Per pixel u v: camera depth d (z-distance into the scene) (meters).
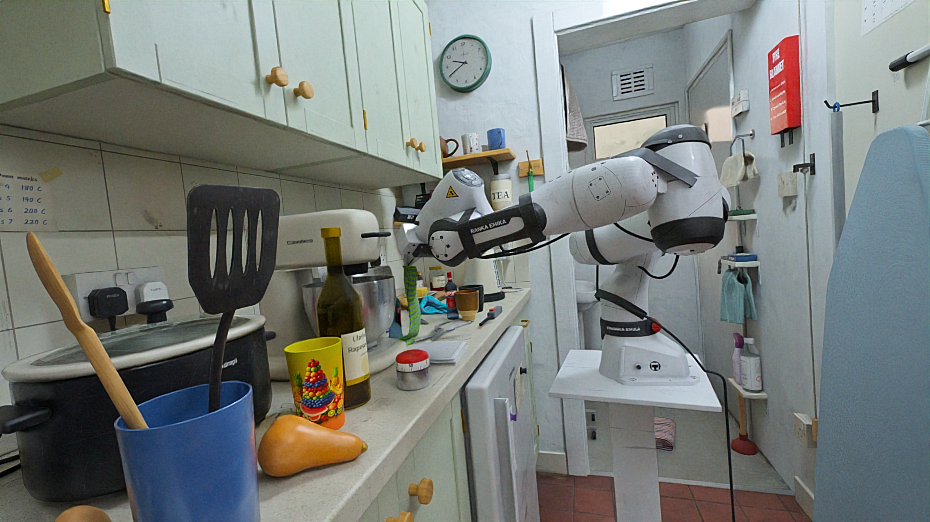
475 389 0.846
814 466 1.454
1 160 0.635
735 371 1.936
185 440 0.323
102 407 0.440
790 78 1.352
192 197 0.272
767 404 1.796
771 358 1.728
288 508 0.412
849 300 0.935
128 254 0.795
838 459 0.969
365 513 0.487
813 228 1.340
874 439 0.853
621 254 0.895
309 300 0.811
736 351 1.930
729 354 2.260
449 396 0.731
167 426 0.318
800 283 1.447
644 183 0.598
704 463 1.867
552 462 1.886
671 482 1.749
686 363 0.916
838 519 0.969
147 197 0.837
